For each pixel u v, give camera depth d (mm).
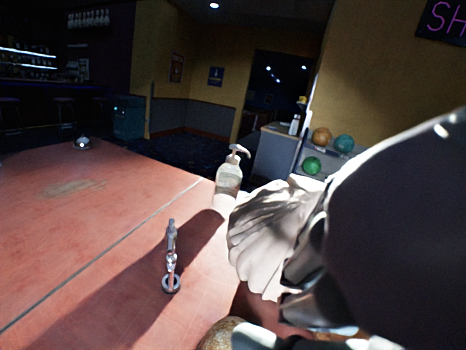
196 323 243
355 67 1653
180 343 213
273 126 2620
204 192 614
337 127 1912
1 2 2777
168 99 3934
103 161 658
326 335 210
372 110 1723
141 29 3040
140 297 259
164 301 263
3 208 331
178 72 3902
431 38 1320
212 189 643
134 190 534
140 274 296
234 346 73
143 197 513
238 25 3675
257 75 12756
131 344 198
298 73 9144
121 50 3342
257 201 317
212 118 4637
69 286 240
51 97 2867
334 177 69
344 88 1758
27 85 2461
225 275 337
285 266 96
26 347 161
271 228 261
